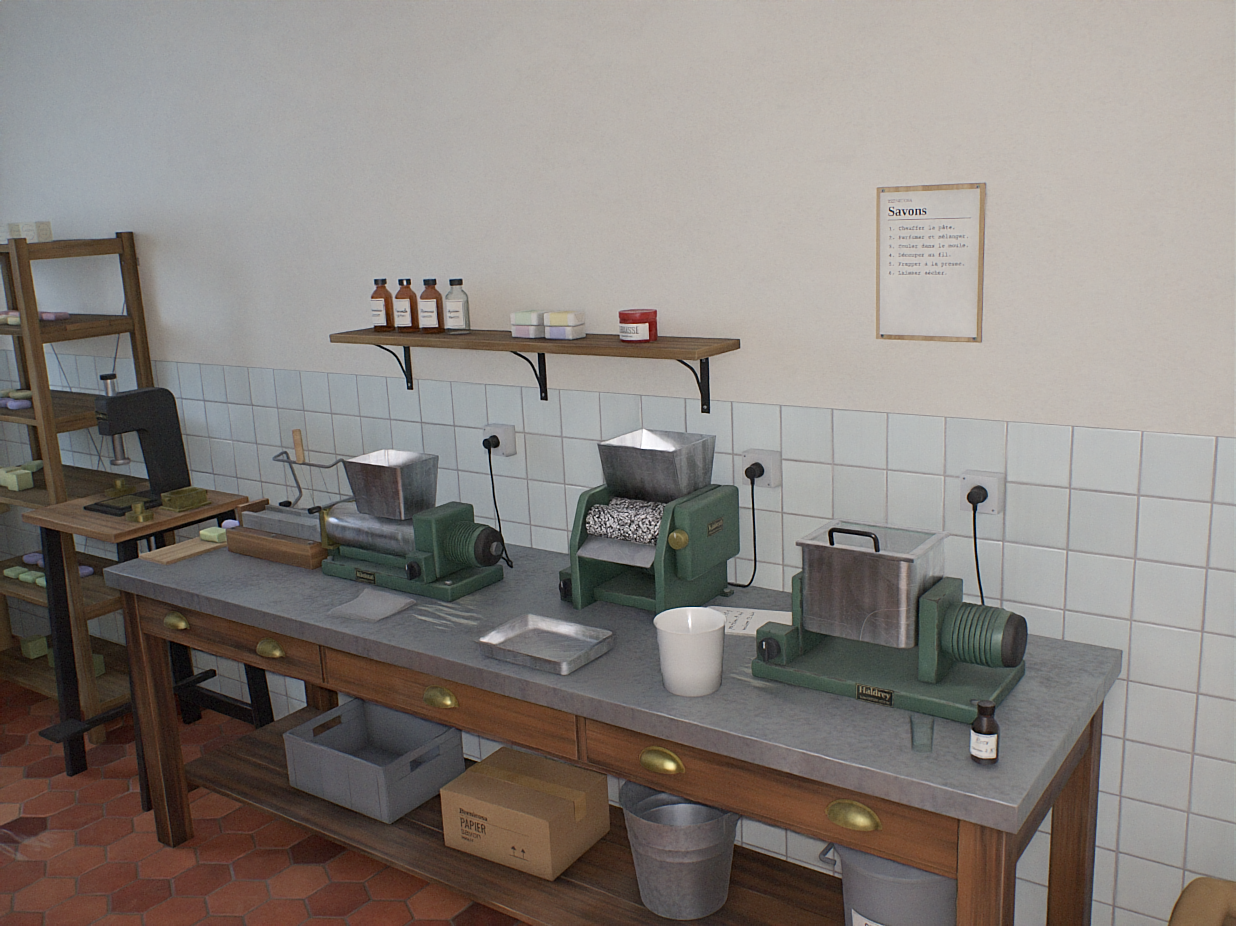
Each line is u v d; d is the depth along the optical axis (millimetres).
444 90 3047
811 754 1959
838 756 1942
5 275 4437
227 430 3916
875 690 2122
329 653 2721
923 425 2475
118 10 3776
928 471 2491
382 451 3040
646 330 2688
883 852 1956
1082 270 2221
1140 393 2208
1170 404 2181
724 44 2554
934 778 1854
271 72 3416
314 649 2751
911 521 2539
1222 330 2103
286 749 3225
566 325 2818
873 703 2130
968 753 1930
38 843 3407
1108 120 2138
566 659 2317
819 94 2452
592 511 2662
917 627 2118
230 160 3609
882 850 1952
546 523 3164
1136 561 2279
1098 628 2350
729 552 2668
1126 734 2363
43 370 3752
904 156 2375
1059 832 2375
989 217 2302
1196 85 2043
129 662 3482
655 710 2149
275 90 3422
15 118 4268
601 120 2783
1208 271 2095
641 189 2759
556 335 2839
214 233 3731
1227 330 2098
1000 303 2325
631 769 2244
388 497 2878
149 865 3264
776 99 2511
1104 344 2227
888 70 2356
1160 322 2160
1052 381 2299
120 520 3495
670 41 2630
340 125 3297
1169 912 2389
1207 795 2294
